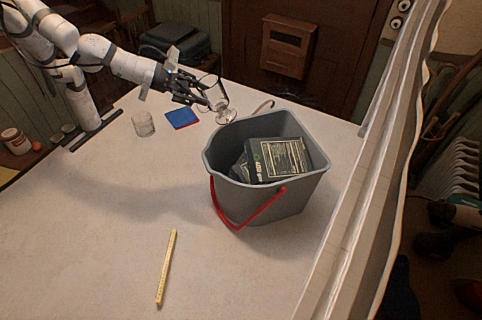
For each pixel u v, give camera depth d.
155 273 0.883
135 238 0.958
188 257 0.917
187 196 1.068
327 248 0.244
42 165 1.163
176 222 0.998
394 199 0.310
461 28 1.521
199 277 0.876
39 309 0.803
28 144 1.783
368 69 1.923
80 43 0.665
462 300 0.820
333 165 1.171
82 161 1.178
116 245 0.941
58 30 0.666
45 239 0.947
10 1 1.594
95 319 0.788
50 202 1.045
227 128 0.950
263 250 0.933
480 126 1.500
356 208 0.280
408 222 1.001
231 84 1.538
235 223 0.996
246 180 0.891
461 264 0.899
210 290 0.851
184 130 1.302
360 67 1.930
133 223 0.994
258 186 0.774
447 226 0.954
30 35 0.810
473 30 1.512
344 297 0.217
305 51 1.957
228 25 2.254
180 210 1.029
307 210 1.032
